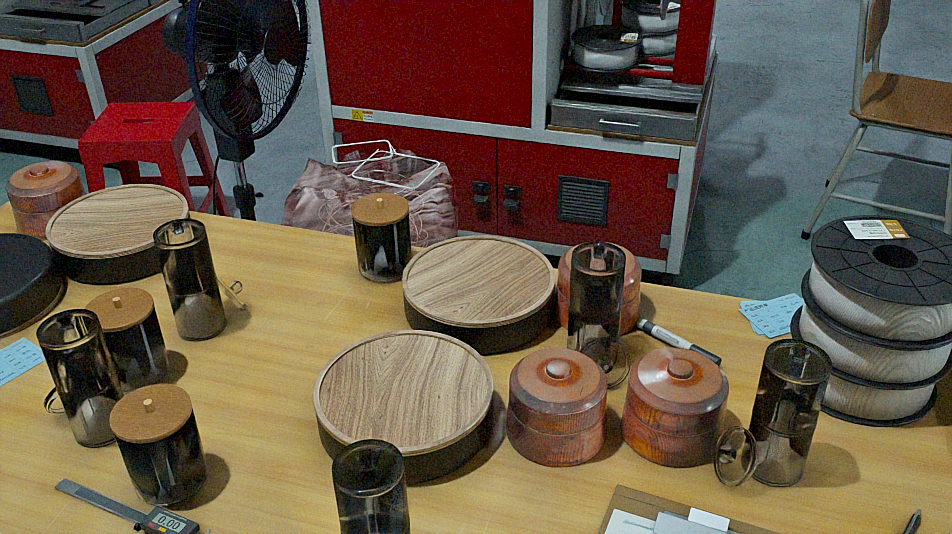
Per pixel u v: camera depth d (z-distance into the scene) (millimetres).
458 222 2711
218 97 2117
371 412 1102
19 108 3317
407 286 1315
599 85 2500
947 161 3289
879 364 1091
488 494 1063
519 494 1062
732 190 3148
